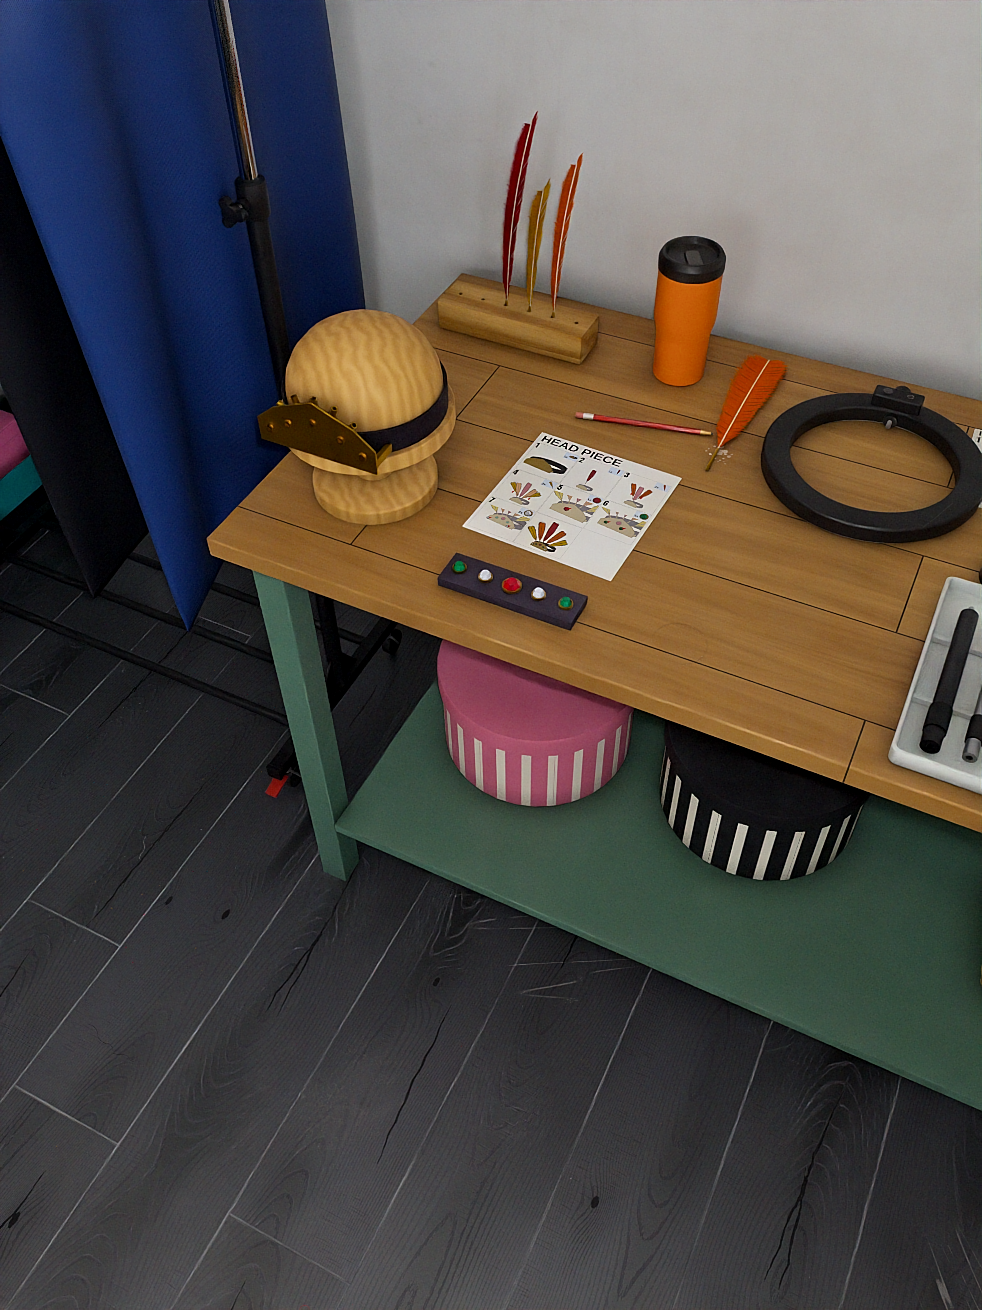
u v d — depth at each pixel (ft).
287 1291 4.873
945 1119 5.300
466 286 5.270
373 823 5.779
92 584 5.313
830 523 4.276
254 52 4.514
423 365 4.048
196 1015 5.702
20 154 3.672
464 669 5.698
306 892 6.154
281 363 5.057
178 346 4.752
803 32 4.268
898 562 4.204
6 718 6.995
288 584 4.554
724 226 4.928
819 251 4.813
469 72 4.977
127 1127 5.342
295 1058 5.547
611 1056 5.526
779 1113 5.331
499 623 4.035
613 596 4.114
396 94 5.210
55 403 4.693
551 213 5.266
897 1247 4.944
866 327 4.949
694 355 4.841
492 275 5.649
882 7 4.096
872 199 4.569
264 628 7.460
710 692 3.808
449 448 4.698
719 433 4.699
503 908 6.069
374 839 5.716
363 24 5.049
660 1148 5.236
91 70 3.723
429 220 5.596
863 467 4.569
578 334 4.991
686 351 4.817
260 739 6.852
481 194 5.365
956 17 4.014
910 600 4.074
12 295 4.322
